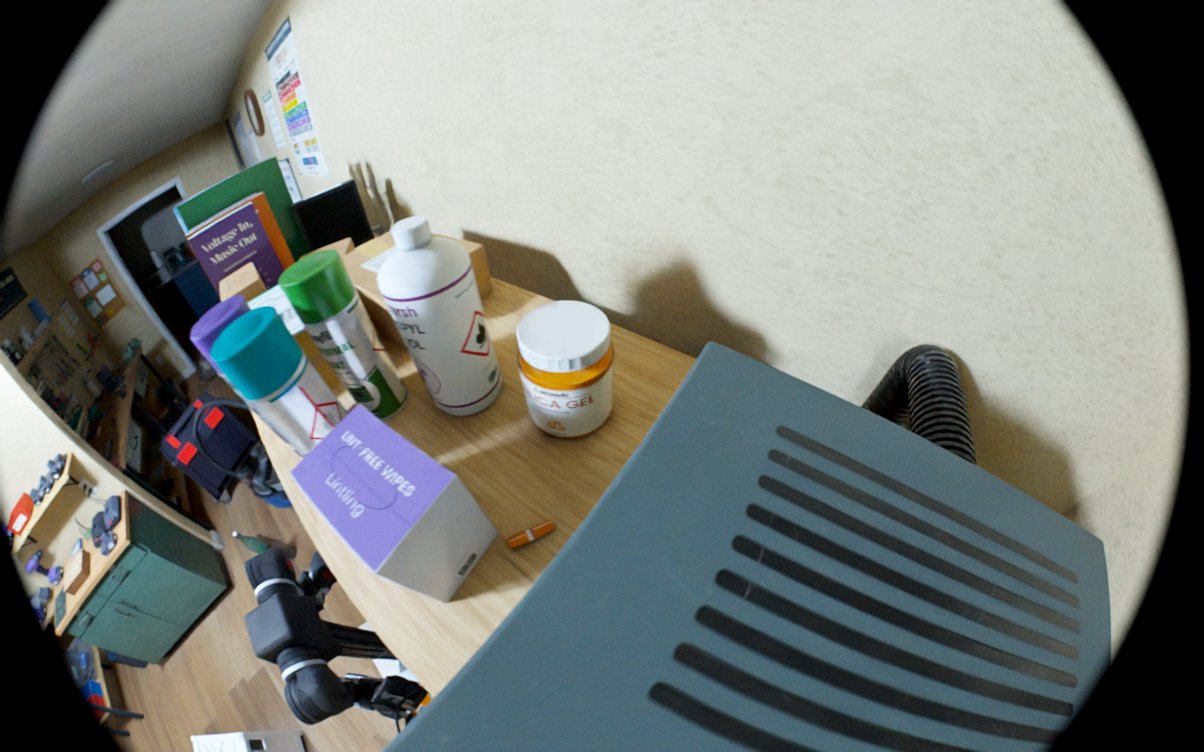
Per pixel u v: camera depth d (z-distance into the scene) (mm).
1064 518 64
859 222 282
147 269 2756
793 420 122
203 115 1417
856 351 366
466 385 348
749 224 364
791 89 243
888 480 99
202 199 433
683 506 102
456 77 445
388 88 539
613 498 105
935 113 171
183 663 835
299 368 227
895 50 159
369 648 643
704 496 104
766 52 231
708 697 62
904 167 220
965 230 209
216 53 644
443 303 278
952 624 58
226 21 467
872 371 364
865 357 361
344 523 177
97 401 1204
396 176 721
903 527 86
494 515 301
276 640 382
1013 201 158
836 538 88
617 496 106
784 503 99
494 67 401
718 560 89
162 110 801
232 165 2334
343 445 218
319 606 563
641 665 70
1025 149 125
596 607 82
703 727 56
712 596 82
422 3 364
